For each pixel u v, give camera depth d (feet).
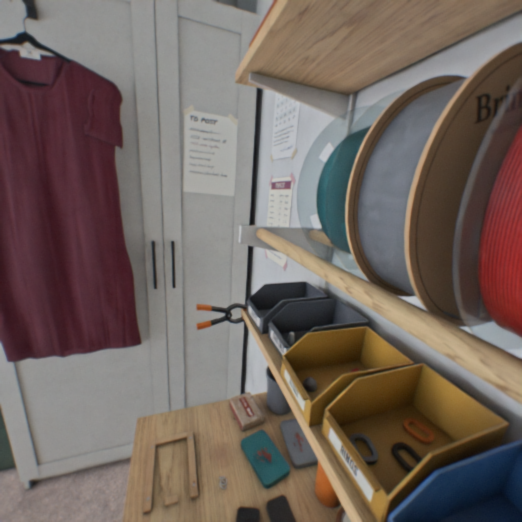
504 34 0.954
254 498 1.735
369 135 0.668
